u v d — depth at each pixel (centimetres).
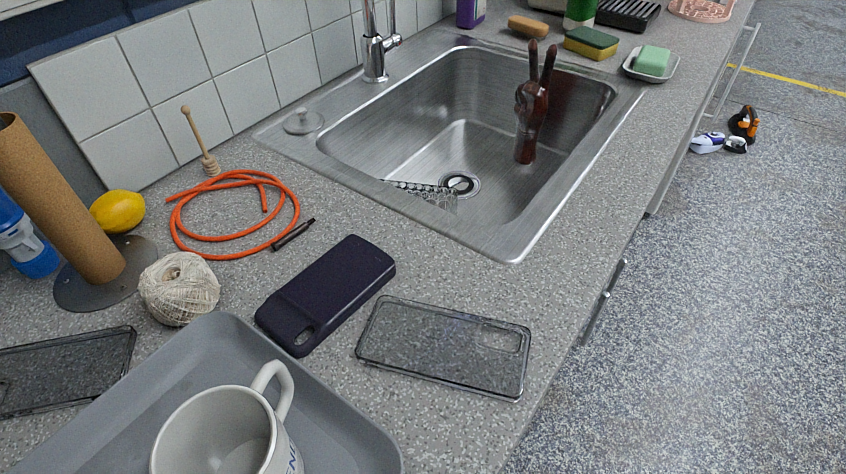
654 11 102.3
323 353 43.6
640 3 103.1
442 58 90.6
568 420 127.0
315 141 69.3
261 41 67.8
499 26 100.9
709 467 116.5
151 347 44.4
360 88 81.0
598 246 52.6
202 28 59.4
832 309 150.1
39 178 40.1
